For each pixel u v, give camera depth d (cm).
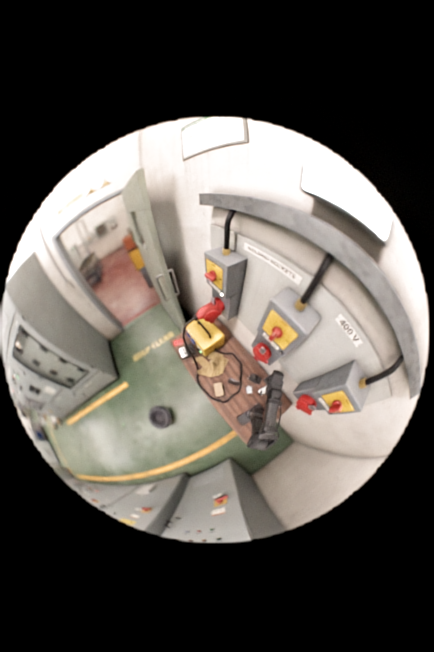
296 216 18.1
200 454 118.1
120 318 224.5
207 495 44.9
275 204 19.5
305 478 39.7
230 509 21.5
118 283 283.9
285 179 14.3
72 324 99.2
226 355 99.1
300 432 89.2
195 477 86.5
